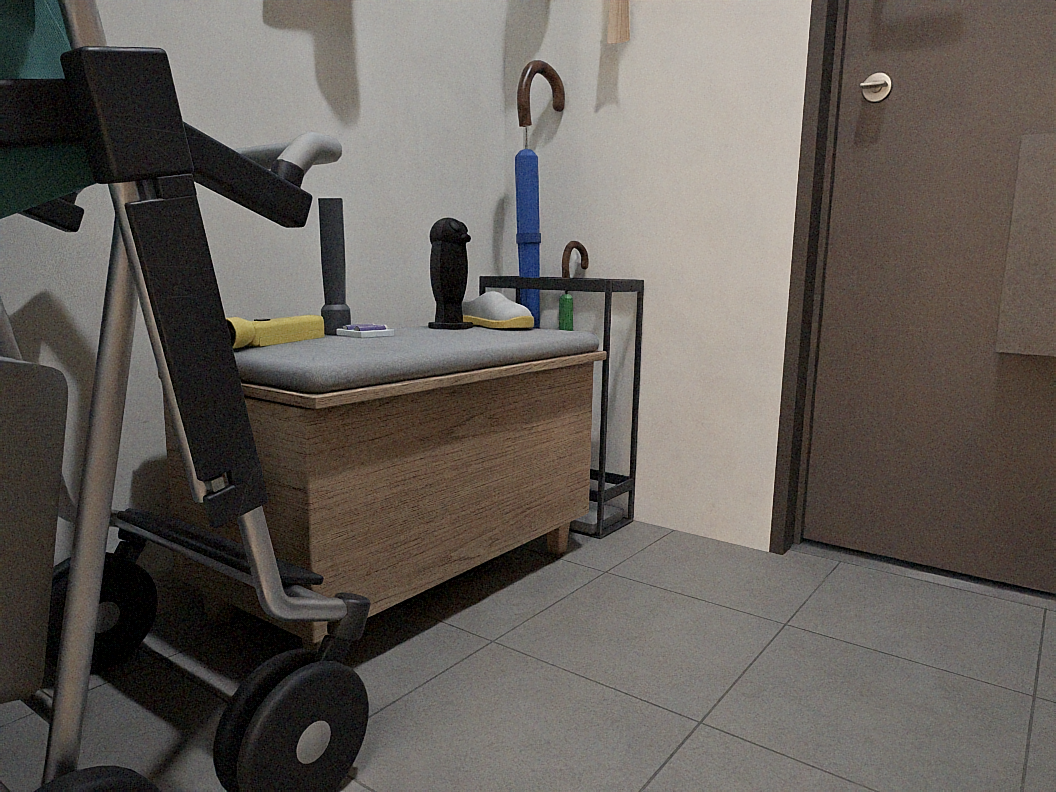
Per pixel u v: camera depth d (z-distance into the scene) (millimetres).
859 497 1338
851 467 1339
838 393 1336
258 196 589
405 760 775
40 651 559
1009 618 1121
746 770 770
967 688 930
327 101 1224
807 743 816
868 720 859
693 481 1437
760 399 1339
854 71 1255
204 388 563
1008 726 853
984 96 1153
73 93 493
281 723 658
